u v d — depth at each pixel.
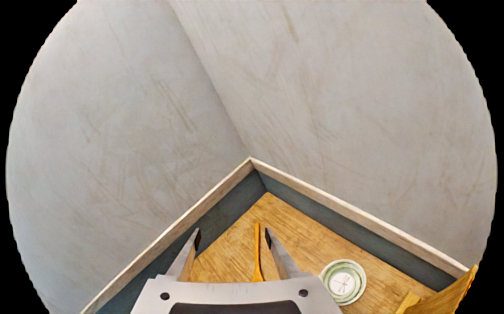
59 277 0.244
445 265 0.152
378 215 0.248
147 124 0.317
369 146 0.188
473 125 0.066
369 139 0.182
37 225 0.199
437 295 0.111
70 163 0.241
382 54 0.109
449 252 0.145
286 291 0.102
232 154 0.462
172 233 0.424
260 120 0.333
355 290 0.288
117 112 0.274
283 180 0.424
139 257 0.386
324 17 0.121
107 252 0.333
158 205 0.386
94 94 0.234
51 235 0.229
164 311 0.079
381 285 0.276
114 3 0.171
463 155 0.090
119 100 0.268
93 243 0.306
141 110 0.301
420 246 0.192
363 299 0.274
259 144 0.405
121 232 0.346
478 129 0.061
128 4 0.192
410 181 0.165
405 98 0.118
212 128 0.405
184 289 0.100
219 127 0.414
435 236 0.164
